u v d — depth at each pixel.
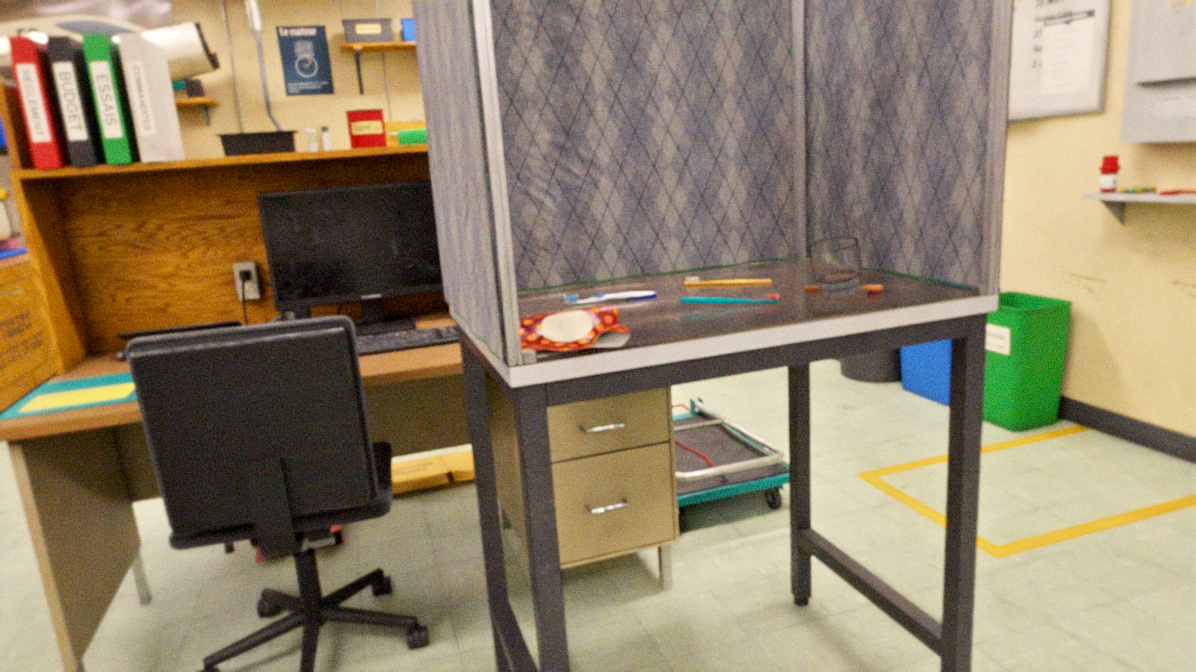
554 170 1.667
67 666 1.710
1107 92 2.811
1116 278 2.874
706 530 2.476
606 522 2.035
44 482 1.689
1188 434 2.694
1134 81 2.587
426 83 1.489
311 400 1.602
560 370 1.110
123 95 1.916
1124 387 2.903
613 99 1.675
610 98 1.672
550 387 1.121
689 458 2.706
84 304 2.149
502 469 2.303
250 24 4.888
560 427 1.943
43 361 4.588
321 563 2.443
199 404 1.550
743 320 1.266
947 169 1.408
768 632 1.941
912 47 1.453
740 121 1.776
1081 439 2.967
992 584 2.075
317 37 6.913
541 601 1.184
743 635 1.936
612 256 1.739
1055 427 3.101
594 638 1.967
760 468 2.582
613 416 1.982
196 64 6.168
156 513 2.903
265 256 2.265
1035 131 3.120
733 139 1.777
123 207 2.132
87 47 1.825
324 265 2.147
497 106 1.012
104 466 2.071
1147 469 2.678
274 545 1.651
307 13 6.852
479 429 1.666
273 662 1.964
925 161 1.457
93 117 1.909
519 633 1.637
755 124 1.792
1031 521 2.387
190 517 1.612
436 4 1.208
